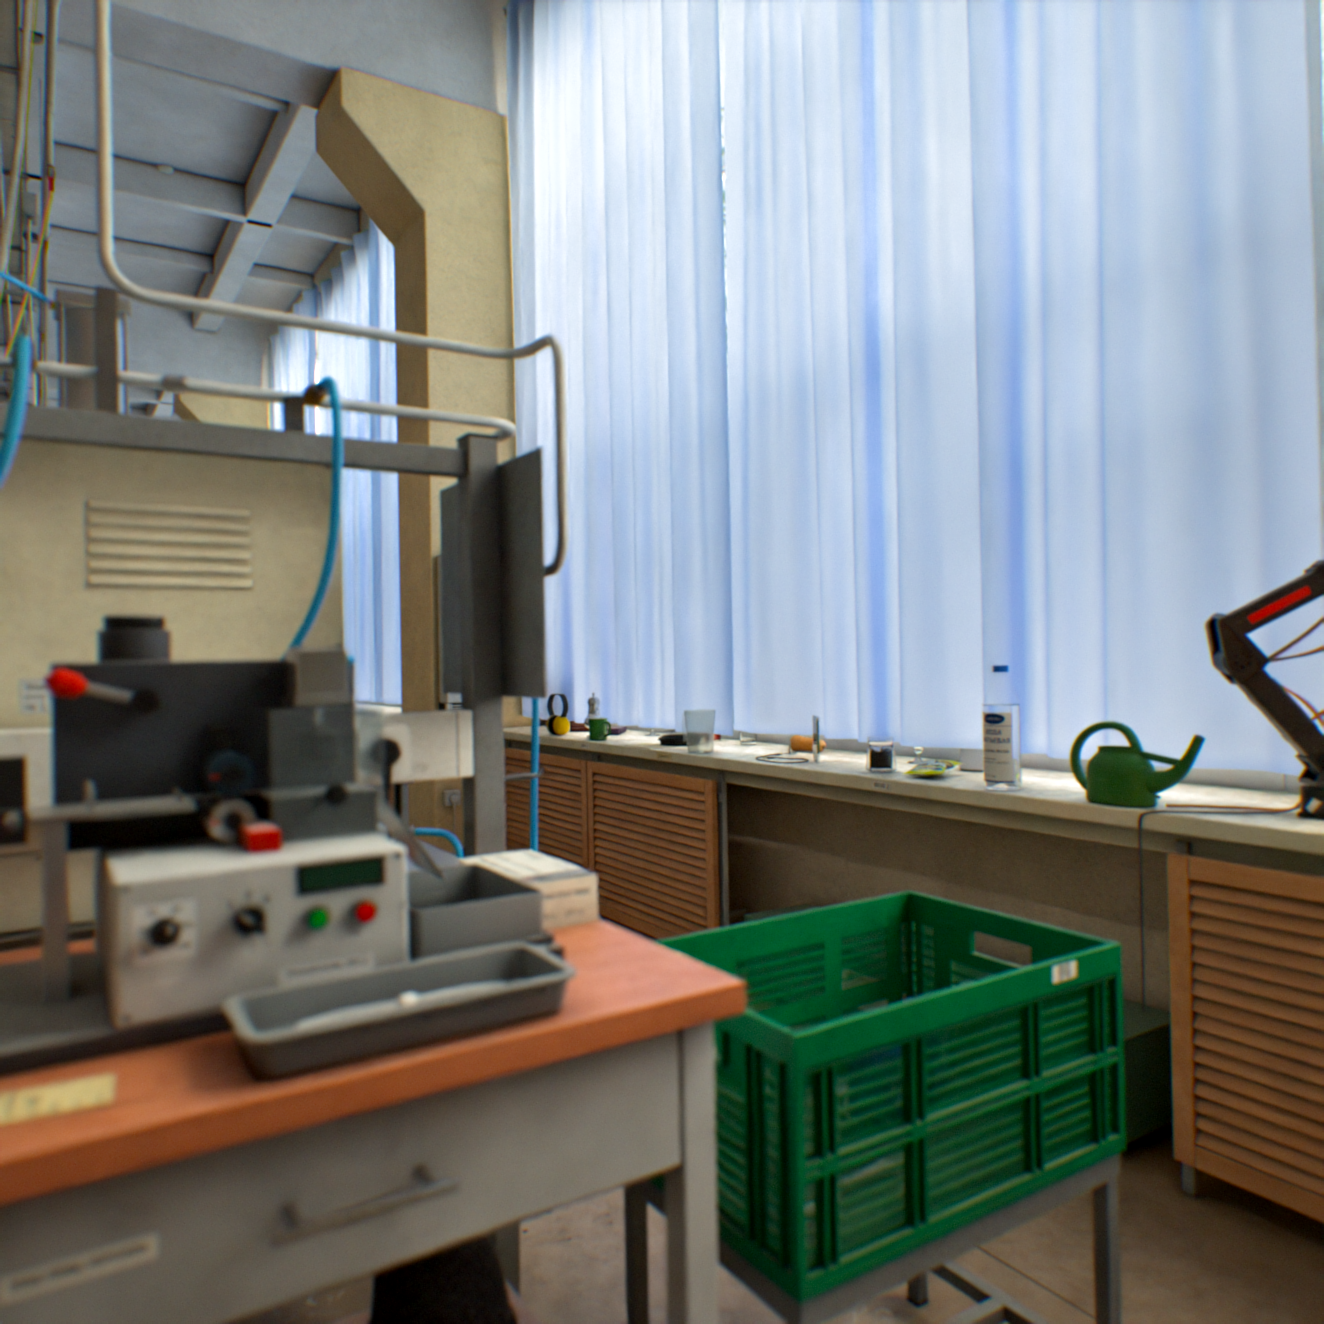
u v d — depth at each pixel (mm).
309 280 9150
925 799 2619
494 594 1524
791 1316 1093
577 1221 1962
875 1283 1140
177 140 6803
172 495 1358
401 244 5176
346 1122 828
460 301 4966
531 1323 1303
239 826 1005
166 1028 873
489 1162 895
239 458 1360
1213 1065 1938
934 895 2945
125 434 1266
